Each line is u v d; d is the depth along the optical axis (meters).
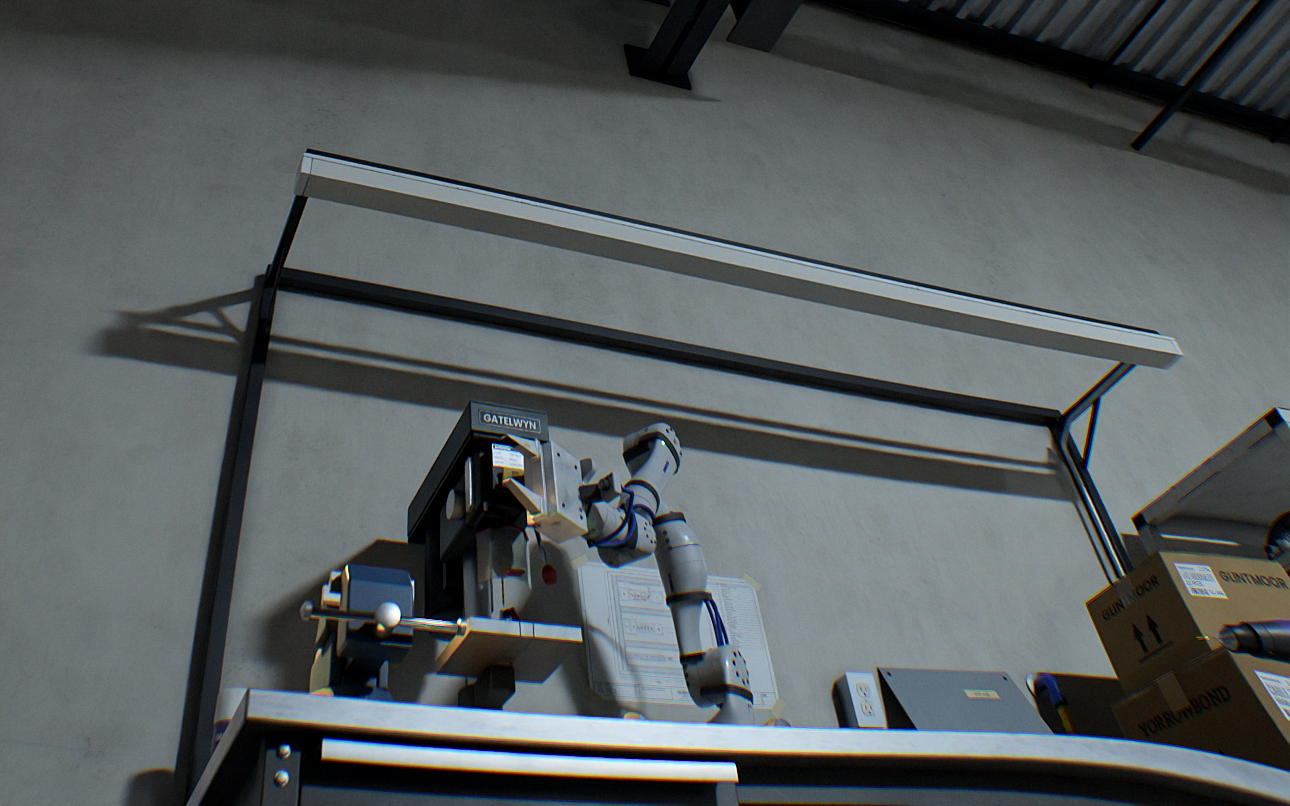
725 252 2.409
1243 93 5.214
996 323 2.576
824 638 2.269
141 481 2.033
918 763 1.290
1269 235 4.496
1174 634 2.105
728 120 3.708
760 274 2.415
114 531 1.942
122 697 1.727
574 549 2.239
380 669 1.220
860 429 2.789
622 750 1.176
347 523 2.112
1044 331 2.610
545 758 1.140
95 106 2.735
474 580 1.815
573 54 3.690
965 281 3.459
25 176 2.490
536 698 1.968
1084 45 4.978
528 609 2.102
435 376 2.453
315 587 1.992
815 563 2.415
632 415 2.565
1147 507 2.751
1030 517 2.745
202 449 2.126
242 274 2.487
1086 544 2.733
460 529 1.823
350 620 1.150
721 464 2.545
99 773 1.626
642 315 2.833
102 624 1.808
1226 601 2.136
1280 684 1.957
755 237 3.256
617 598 2.184
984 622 2.434
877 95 4.218
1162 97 5.110
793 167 3.622
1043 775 1.351
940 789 1.289
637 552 1.807
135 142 2.687
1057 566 2.641
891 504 2.627
